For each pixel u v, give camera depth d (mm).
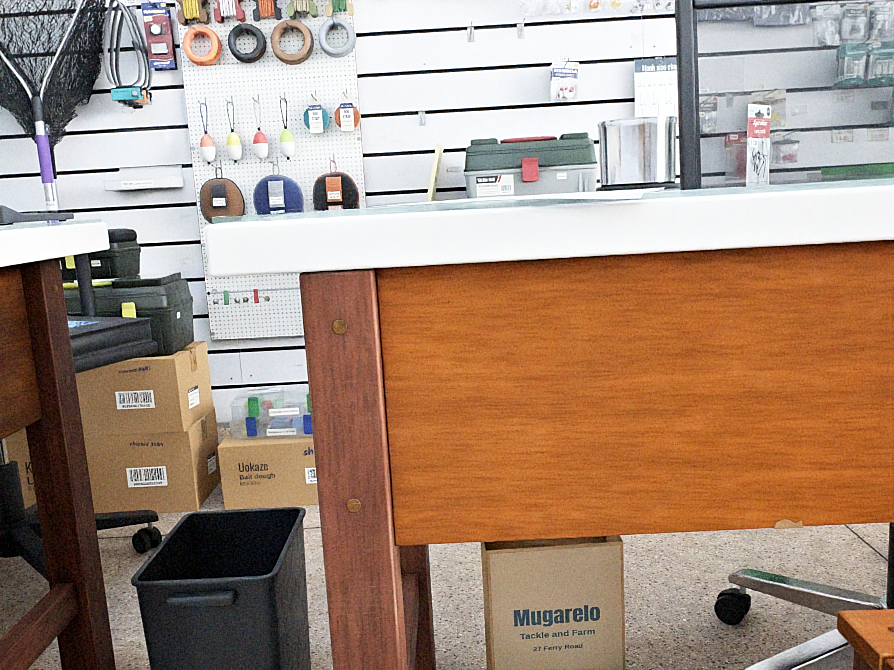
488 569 1162
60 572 1243
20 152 2326
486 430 670
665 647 1349
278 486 2062
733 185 1367
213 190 2270
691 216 620
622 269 646
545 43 2257
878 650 542
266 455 2048
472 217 622
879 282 645
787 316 651
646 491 678
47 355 1184
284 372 2431
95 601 1273
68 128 2313
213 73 2264
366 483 665
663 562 1651
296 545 1239
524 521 684
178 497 2068
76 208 2352
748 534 1758
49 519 1228
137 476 2056
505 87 2279
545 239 625
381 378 653
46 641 1151
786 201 617
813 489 676
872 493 676
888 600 1169
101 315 2000
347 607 685
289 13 2185
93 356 1590
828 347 655
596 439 671
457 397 666
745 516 681
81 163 2330
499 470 676
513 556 1160
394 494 681
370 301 639
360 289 637
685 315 652
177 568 1239
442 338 657
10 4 2172
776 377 660
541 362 660
